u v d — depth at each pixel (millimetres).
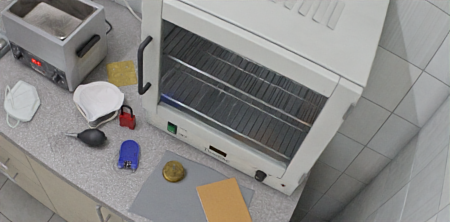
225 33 707
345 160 1417
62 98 1112
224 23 706
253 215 1002
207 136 976
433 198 807
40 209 1790
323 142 795
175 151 1074
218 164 1071
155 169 1033
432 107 1061
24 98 1077
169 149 1075
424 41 931
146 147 1067
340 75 679
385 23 957
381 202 1182
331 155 1434
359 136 1296
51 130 1047
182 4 719
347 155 1393
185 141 1085
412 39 947
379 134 1245
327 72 676
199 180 1035
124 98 1146
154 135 1092
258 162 956
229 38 711
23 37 1027
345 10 784
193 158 1070
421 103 1073
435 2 836
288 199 1042
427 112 1083
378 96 1138
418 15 889
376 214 1173
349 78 676
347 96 678
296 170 908
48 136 1035
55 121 1065
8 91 1093
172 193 1003
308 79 694
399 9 907
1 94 1083
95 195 965
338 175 1500
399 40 970
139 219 949
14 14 998
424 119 1107
